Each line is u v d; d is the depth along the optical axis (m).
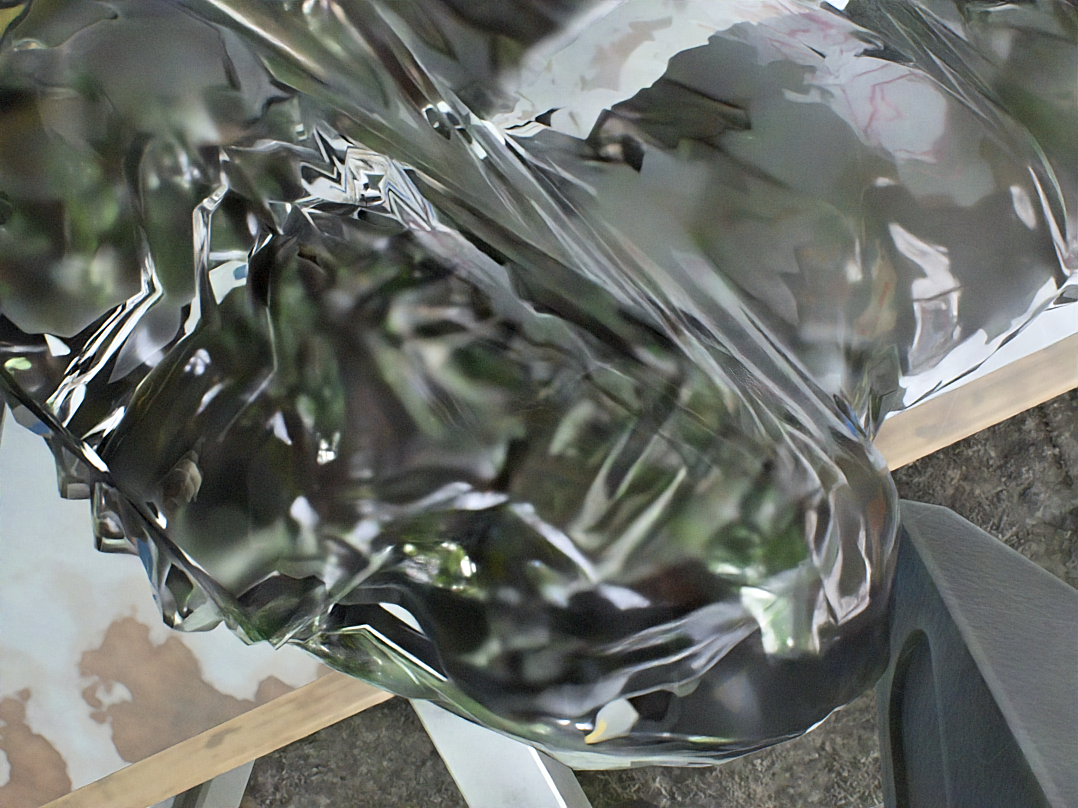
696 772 1.319
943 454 1.260
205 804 0.818
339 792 1.334
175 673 0.429
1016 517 1.267
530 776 1.170
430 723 1.165
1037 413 1.251
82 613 0.427
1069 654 0.173
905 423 0.410
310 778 1.333
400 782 1.330
